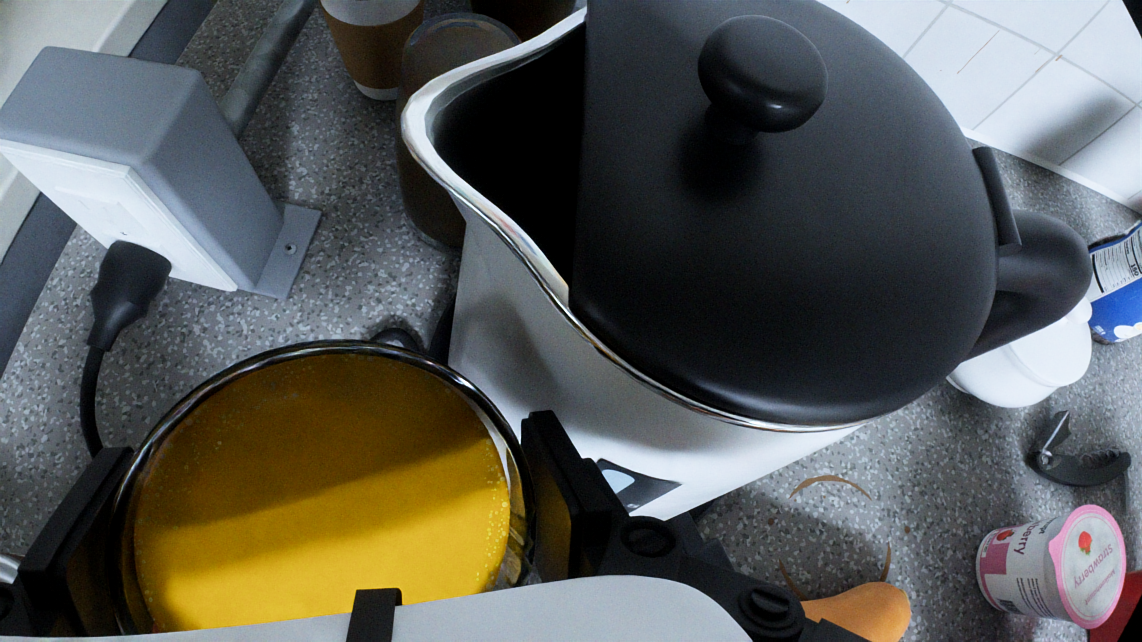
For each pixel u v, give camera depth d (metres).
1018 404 0.311
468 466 0.124
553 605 0.060
